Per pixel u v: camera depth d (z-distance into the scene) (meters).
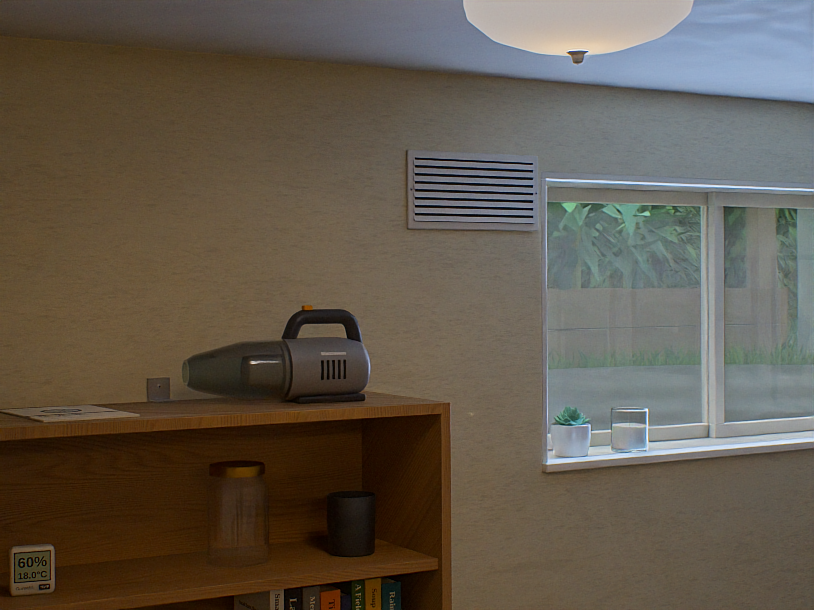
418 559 2.280
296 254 2.474
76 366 2.276
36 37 2.227
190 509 2.355
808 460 3.111
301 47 2.337
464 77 2.650
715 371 3.157
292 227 2.470
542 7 1.536
